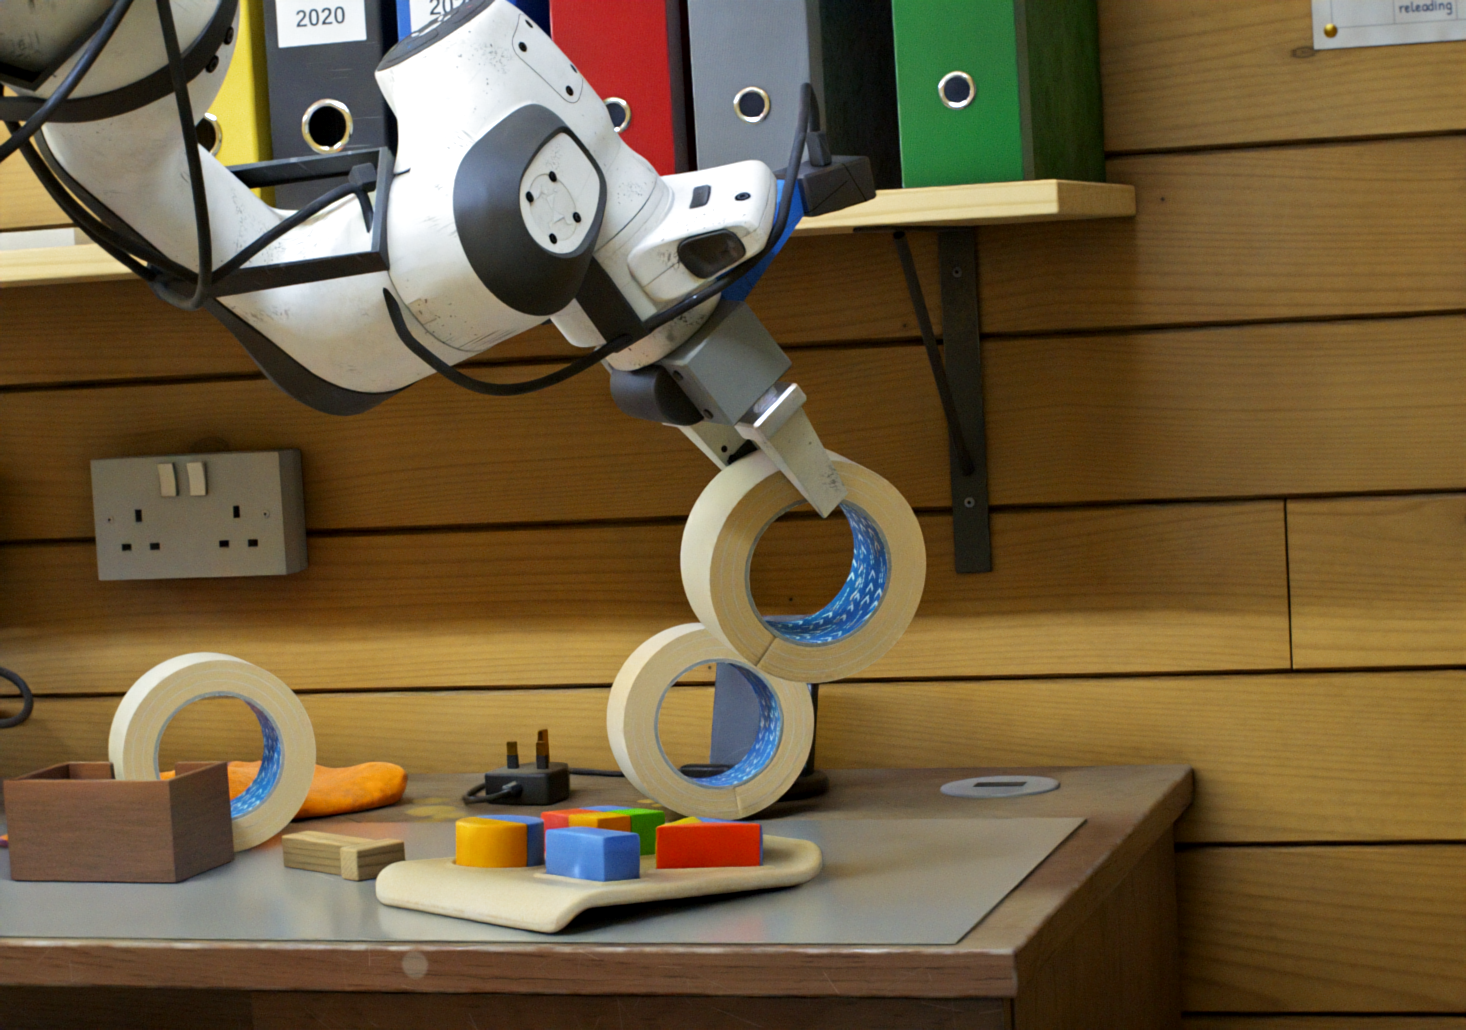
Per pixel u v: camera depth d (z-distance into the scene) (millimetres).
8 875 1963
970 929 1642
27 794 1931
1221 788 2139
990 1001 1618
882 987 1613
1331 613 2107
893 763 2205
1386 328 2080
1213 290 2112
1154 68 2110
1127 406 2136
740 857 1786
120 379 2356
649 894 1711
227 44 1406
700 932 1673
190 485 2295
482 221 1515
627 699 1997
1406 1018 2118
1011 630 2172
